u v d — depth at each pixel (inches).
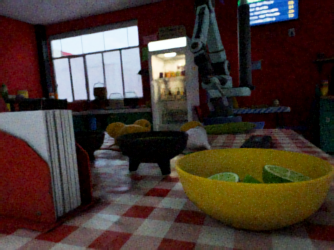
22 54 173.21
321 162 8.12
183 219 8.29
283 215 6.33
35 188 8.41
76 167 9.71
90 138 15.94
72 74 184.72
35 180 8.36
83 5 152.12
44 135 8.17
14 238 7.71
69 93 188.75
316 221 7.76
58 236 7.67
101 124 167.95
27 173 8.47
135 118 143.77
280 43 131.85
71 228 8.12
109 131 28.84
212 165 10.56
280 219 6.41
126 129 23.42
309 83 129.49
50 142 8.46
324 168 7.87
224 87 40.79
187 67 127.21
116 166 16.17
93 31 173.27
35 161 8.25
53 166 8.56
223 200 6.56
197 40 33.56
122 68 169.68
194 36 34.25
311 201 6.38
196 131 19.77
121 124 29.05
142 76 162.26
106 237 7.43
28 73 176.97
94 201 10.09
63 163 9.00
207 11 35.57
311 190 6.21
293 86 132.21
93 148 16.44
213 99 41.78
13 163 8.68
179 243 6.90
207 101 31.78
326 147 116.85
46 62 185.36
